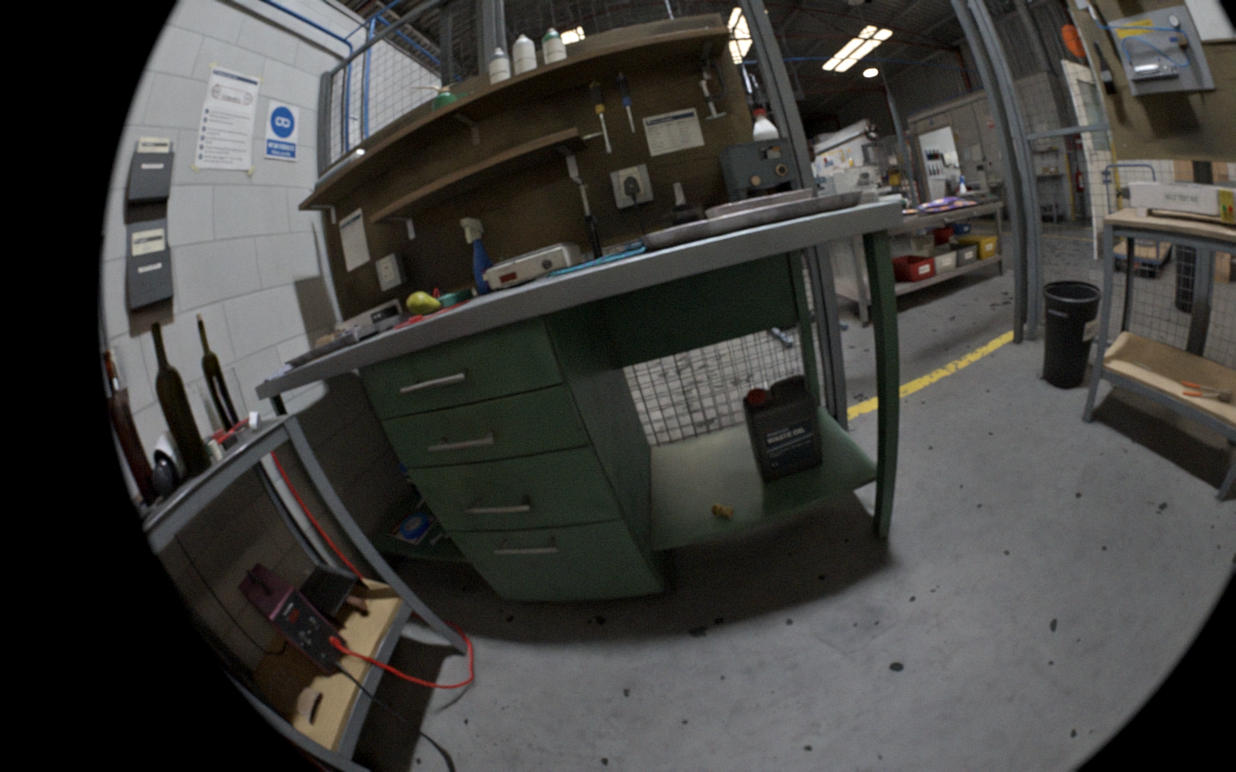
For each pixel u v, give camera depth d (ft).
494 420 1.845
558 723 1.129
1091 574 0.870
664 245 1.860
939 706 0.767
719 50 2.884
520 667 1.634
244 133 1.191
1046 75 10.052
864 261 9.137
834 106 50.457
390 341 1.578
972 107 16.914
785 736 0.979
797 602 2.152
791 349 7.582
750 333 3.664
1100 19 1.149
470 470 1.885
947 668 1.033
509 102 2.741
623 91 2.889
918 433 3.738
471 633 1.906
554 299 1.669
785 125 3.511
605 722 1.198
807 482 2.758
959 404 3.915
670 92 3.074
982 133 17.035
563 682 1.547
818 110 52.871
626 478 2.483
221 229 1.085
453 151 2.888
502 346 1.775
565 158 3.078
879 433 2.335
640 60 2.770
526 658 1.746
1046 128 11.735
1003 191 16.963
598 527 2.066
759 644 1.834
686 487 3.095
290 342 2.161
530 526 2.013
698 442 3.821
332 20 2.177
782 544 2.847
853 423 4.437
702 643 1.936
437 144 2.840
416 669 1.233
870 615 1.790
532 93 2.749
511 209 3.097
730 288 3.551
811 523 3.005
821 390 5.564
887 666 1.289
